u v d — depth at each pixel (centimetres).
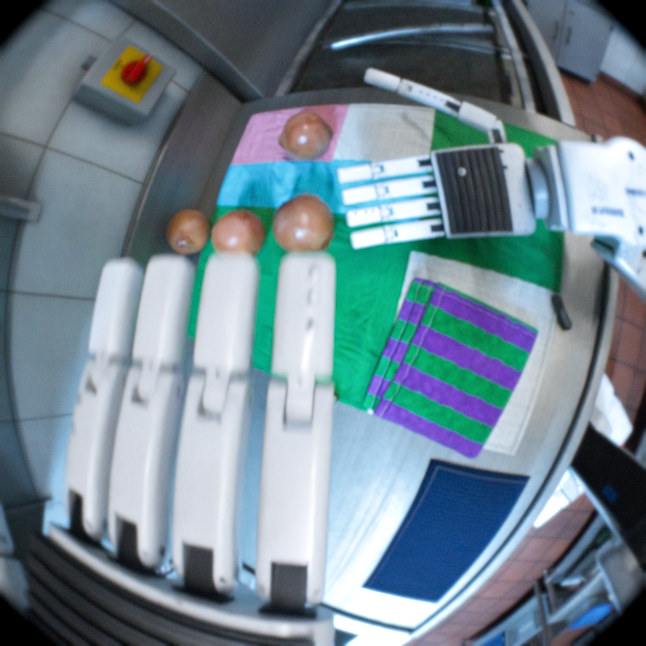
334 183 35.4
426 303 29.3
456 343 27.5
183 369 45.1
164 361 6.2
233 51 30.9
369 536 31.1
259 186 40.3
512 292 26.5
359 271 33.7
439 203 21.4
